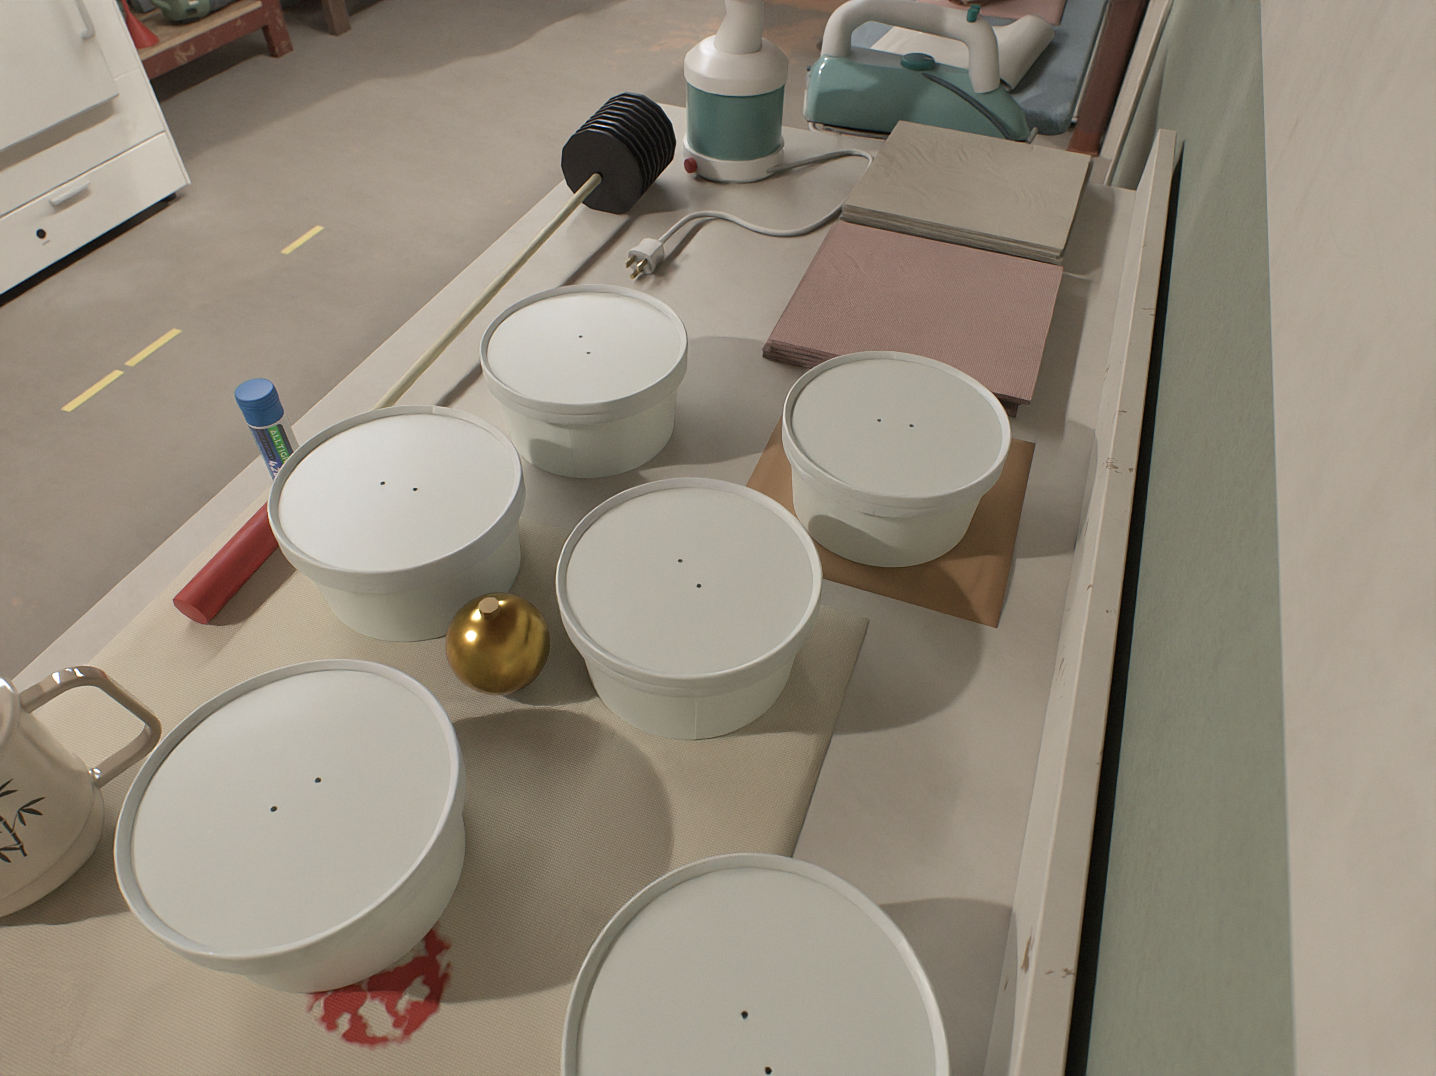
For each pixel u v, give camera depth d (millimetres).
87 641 595
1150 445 660
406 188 2852
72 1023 442
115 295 2423
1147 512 600
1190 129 973
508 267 840
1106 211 1012
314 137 3081
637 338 704
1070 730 483
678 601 529
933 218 928
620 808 523
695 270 913
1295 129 509
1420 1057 180
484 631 532
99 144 2474
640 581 538
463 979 459
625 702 538
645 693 517
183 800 440
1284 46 608
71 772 476
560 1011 450
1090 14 1448
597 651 499
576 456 688
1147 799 411
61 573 1776
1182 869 341
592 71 3511
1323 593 289
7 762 427
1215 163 746
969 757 550
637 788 532
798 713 568
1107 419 698
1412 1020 186
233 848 425
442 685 577
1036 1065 376
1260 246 509
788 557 553
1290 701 290
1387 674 236
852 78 1140
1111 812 465
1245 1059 250
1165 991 322
